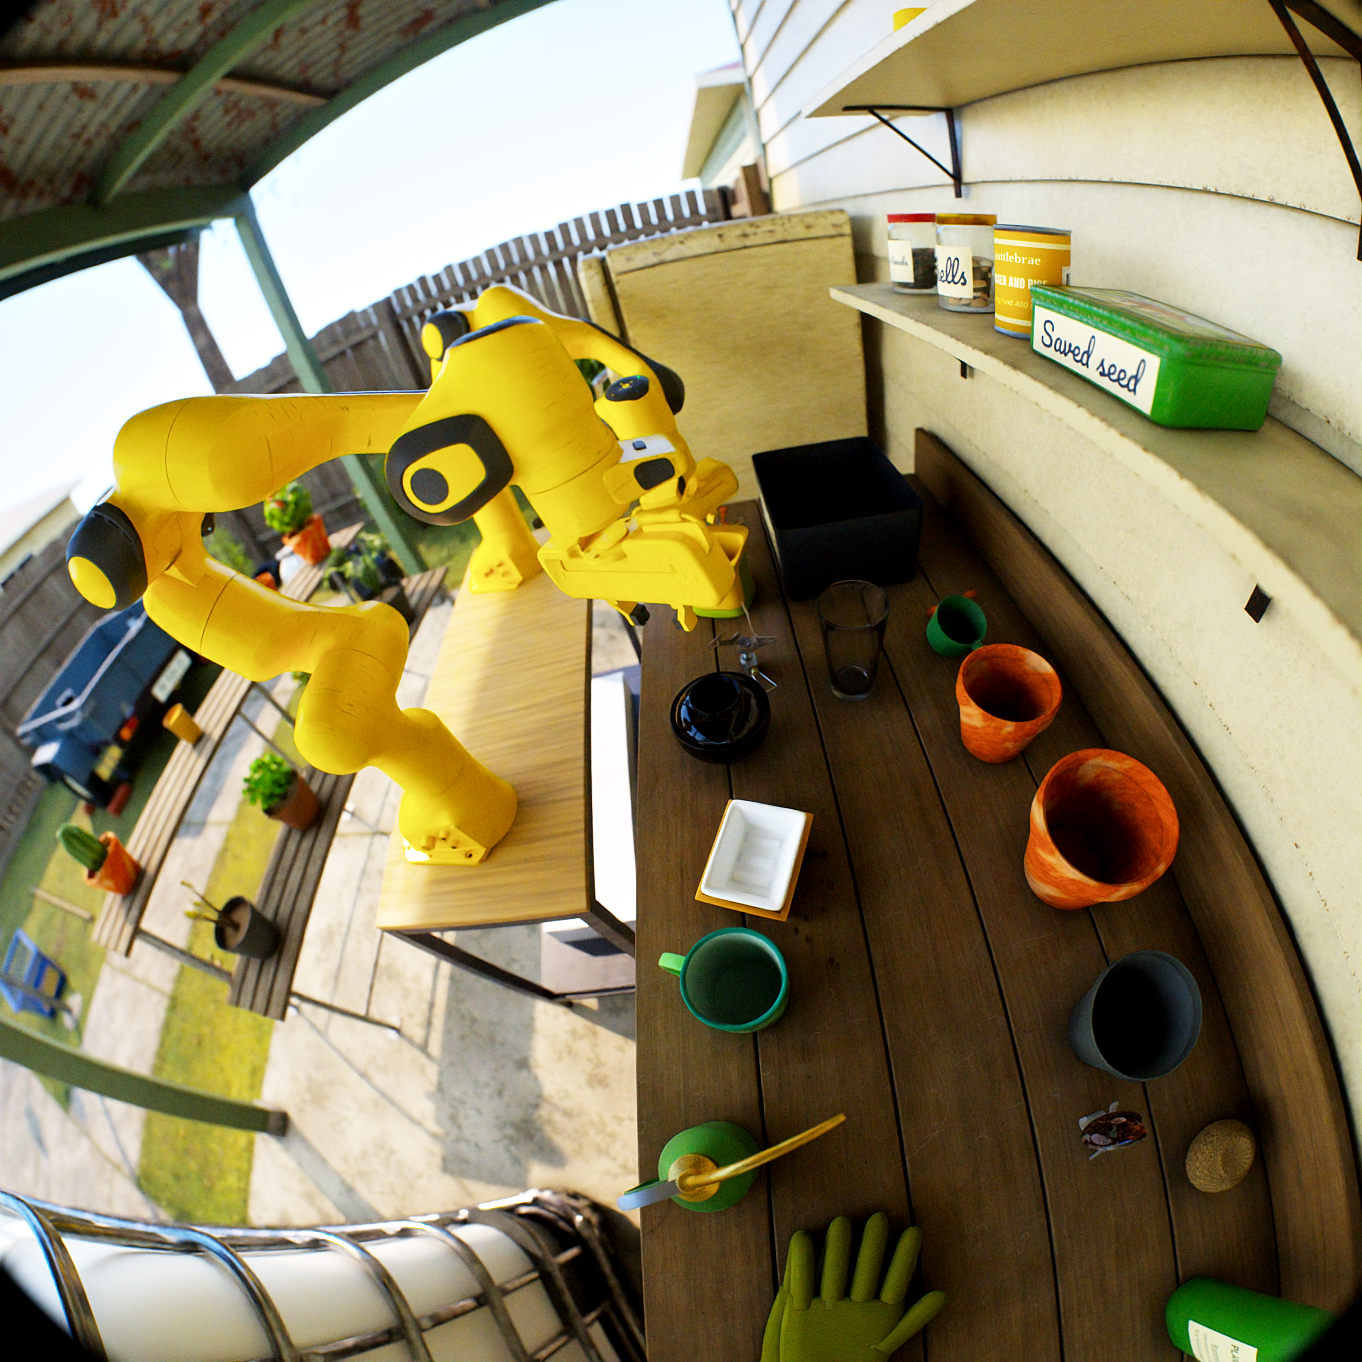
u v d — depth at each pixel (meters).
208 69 0.432
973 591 0.782
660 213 2.685
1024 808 0.520
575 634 1.084
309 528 1.636
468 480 0.353
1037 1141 0.278
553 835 0.751
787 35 0.801
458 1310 0.305
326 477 3.755
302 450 0.381
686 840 0.594
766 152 1.486
